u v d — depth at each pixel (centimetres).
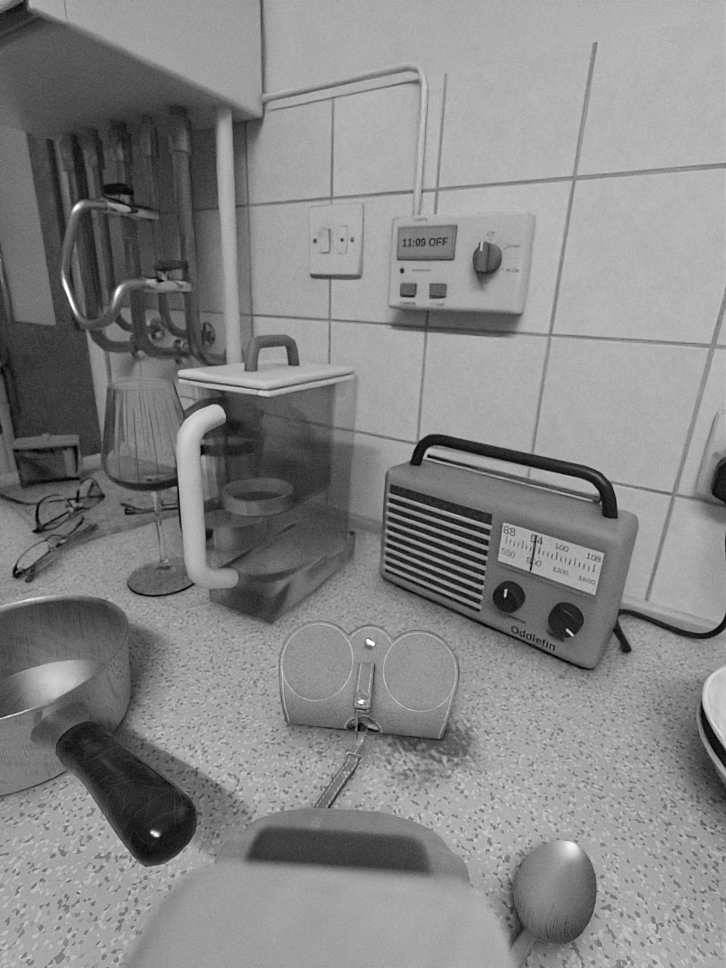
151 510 73.1
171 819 21.7
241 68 60.6
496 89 50.2
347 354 67.9
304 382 45.2
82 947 24.5
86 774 25.3
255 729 37.5
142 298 76.6
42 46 48.7
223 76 58.8
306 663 37.4
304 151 63.5
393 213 59.3
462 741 37.4
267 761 35.0
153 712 38.6
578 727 39.2
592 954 25.2
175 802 22.4
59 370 145.7
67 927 25.3
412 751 36.3
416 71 52.7
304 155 63.7
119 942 24.8
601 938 25.9
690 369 47.4
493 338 56.7
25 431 167.6
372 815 20.8
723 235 43.6
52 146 122.8
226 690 41.1
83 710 31.9
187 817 22.1
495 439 59.6
